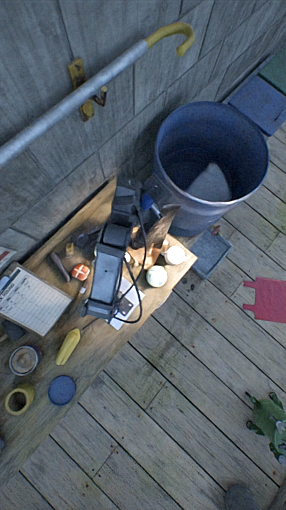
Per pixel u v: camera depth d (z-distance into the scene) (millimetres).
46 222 855
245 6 890
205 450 1606
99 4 431
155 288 981
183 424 1631
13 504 1450
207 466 1585
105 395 1630
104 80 499
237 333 1804
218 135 1128
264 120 1452
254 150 1007
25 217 727
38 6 358
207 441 1619
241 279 1907
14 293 855
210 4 704
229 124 1039
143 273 991
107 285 458
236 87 1645
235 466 1598
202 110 998
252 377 1740
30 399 816
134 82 682
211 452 1606
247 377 1737
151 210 524
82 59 486
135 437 1587
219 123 1058
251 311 1854
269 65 1561
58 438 1548
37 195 696
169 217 706
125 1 469
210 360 1742
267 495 1575
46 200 753
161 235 836
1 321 901
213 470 1582
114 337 923
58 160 657
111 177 1034
